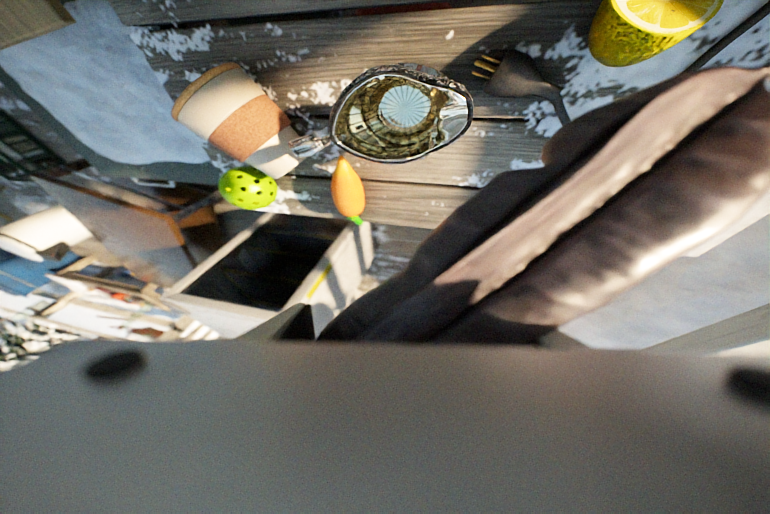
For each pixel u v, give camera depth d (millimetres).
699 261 657
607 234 63
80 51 445
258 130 254
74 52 447
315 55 244
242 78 240
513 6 189
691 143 62
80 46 439
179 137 560
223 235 1927
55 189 1171
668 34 150
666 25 150
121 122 554
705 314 690
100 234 1480
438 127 191
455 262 82
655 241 60
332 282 1072
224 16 236
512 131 257
